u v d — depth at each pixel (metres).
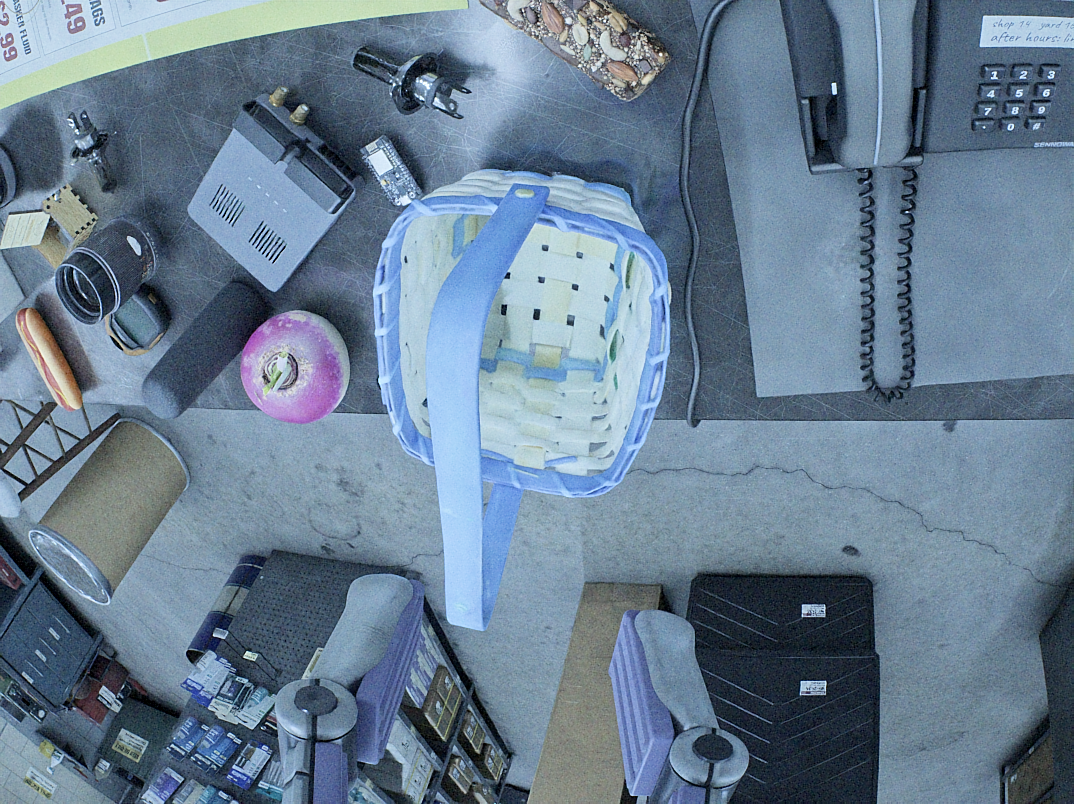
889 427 1.661
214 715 2.173
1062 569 1.785
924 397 0.461
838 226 0.402
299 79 0.435
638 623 0.121
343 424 2.190
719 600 2.081
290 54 0.424
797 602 1.999
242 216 0.490
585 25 0.353
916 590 2.014
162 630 4.099
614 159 0.421
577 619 2.264
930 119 0.302
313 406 0.531
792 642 1.890
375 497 2.385
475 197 0.347
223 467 2.552
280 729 0.085
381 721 0.096
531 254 0.476
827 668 1.739
